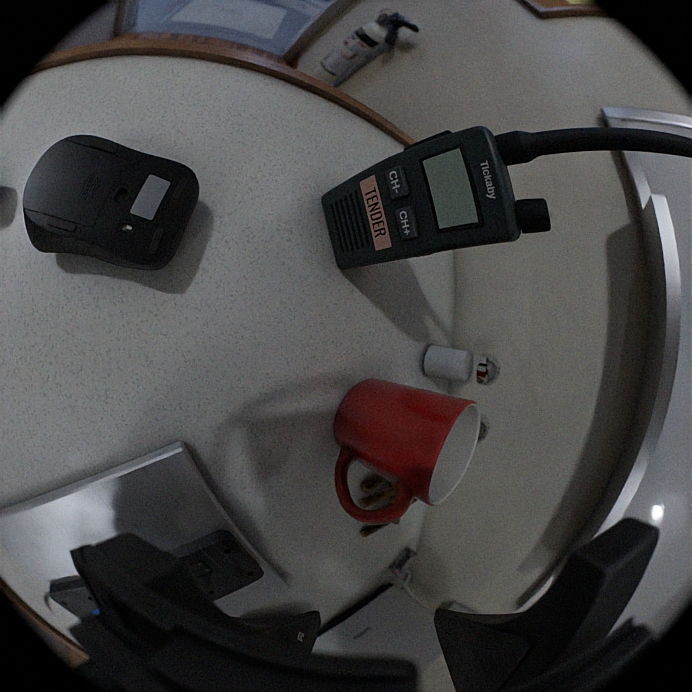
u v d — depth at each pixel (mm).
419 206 107
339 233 157
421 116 285
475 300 288
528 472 235
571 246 180
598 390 170
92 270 72
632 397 135
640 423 109
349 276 186
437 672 271
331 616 240
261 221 134
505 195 75
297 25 531
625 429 138
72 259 62
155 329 103
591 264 165
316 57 500
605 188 123
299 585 188
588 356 180
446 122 256
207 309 121
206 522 114
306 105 131
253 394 146
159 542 90
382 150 192
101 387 82
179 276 108
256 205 129
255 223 131
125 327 91
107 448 83
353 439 170
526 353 241
